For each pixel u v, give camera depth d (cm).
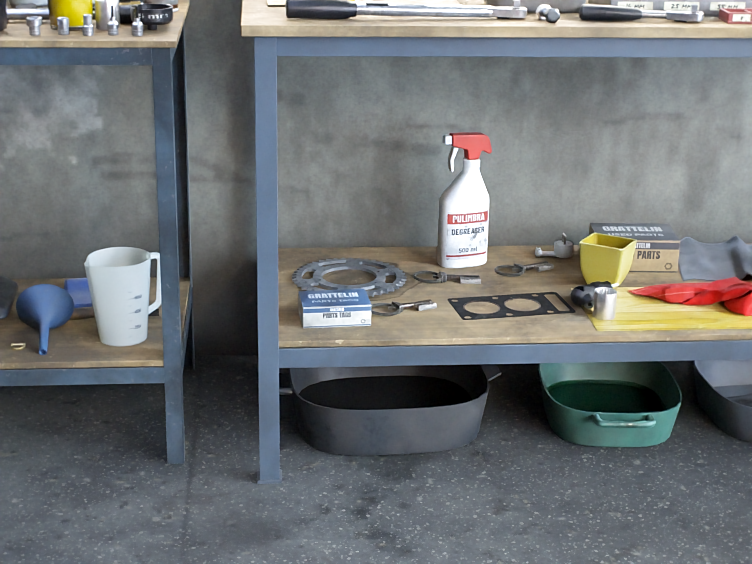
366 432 244.5
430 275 262.5
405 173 280.1
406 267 266.7
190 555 214.1
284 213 280.6
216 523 223.6
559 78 276.4
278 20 213.3
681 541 221.0
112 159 273.7
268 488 235.2
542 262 267.7
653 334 235.7
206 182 277.0
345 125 275.6
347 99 273.9
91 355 238.1
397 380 273.4
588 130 280.5
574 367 276.0
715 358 237.4
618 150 282.6
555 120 279.2
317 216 281.5
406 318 240.7
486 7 217.7
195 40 267.3
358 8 214.5
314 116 274.4
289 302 247.2
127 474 239.0
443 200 262.8
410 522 225.1
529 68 275.1
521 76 275.5
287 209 280.4
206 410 264.3
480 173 281.5
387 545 218.1
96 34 221.5
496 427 259.6
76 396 269.2
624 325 239.2
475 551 216.9
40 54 217.2
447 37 214.6
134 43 217.0
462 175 262.7
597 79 277.1
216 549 216.0
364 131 276.4
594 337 234.6
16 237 277.2
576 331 236.4
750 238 291.7
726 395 274.5
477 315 242.6
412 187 281.2
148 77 268.9
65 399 267.8
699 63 277.9
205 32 267.0
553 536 221.7
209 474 239.6
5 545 215.9
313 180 278.8
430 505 230.6
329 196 280.3
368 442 245.5
